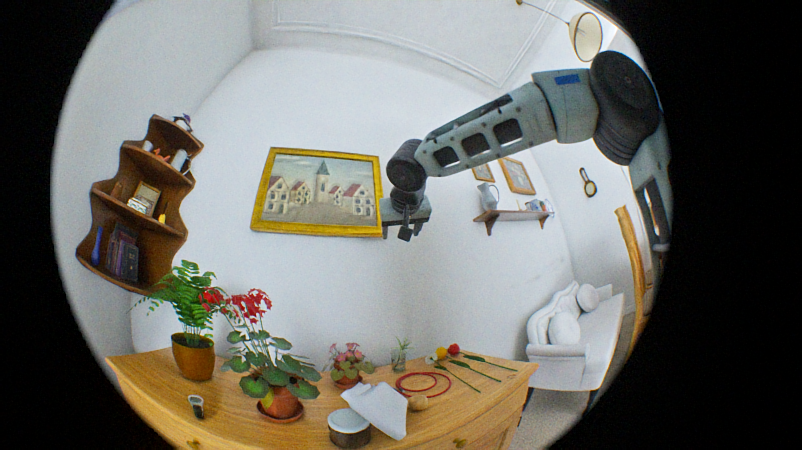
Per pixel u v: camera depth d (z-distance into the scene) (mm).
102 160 224
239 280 608
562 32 748
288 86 1257
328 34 1566
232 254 649
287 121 1066
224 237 670
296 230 725
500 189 1232
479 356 407
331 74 1462
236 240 681
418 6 1252
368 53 1810
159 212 588
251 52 1522
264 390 179
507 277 871
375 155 1013
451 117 1548
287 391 224
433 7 1235
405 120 1324
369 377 449
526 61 1512
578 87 73
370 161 998
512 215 976
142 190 506
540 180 1569
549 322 548
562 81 89
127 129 363
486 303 770
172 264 527
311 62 1533
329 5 1257
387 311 685
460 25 1368
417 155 257
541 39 1106
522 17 974
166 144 702
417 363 523
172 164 621
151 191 559
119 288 263
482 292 799
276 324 566
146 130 512
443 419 173
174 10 301
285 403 209
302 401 278
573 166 1184
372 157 1010
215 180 778
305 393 214
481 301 772
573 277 1014
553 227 1246
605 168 732
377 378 439
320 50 1721
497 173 1322
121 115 295
